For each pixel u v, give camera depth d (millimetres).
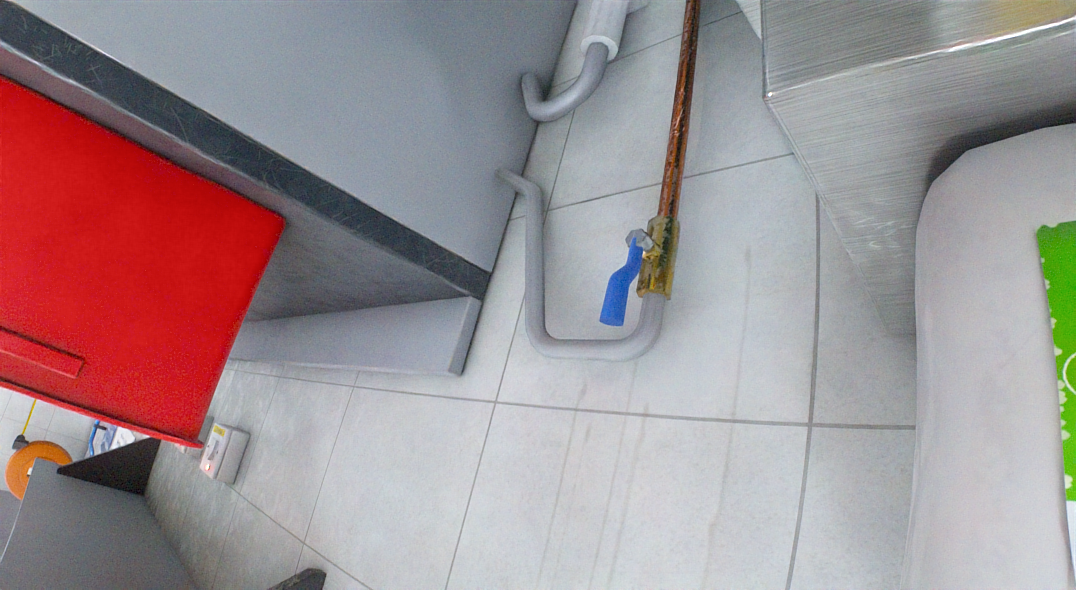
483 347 478
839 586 215
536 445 385
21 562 522
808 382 275
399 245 441
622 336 378
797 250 314
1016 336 88
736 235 350
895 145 127
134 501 1039
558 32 634
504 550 359
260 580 566
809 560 231
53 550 591
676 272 371
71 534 678
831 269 293
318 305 678
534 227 447
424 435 478
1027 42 84
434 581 388
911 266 181
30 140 272
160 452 1140
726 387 307
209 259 355
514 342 453
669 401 329
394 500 465
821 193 157
